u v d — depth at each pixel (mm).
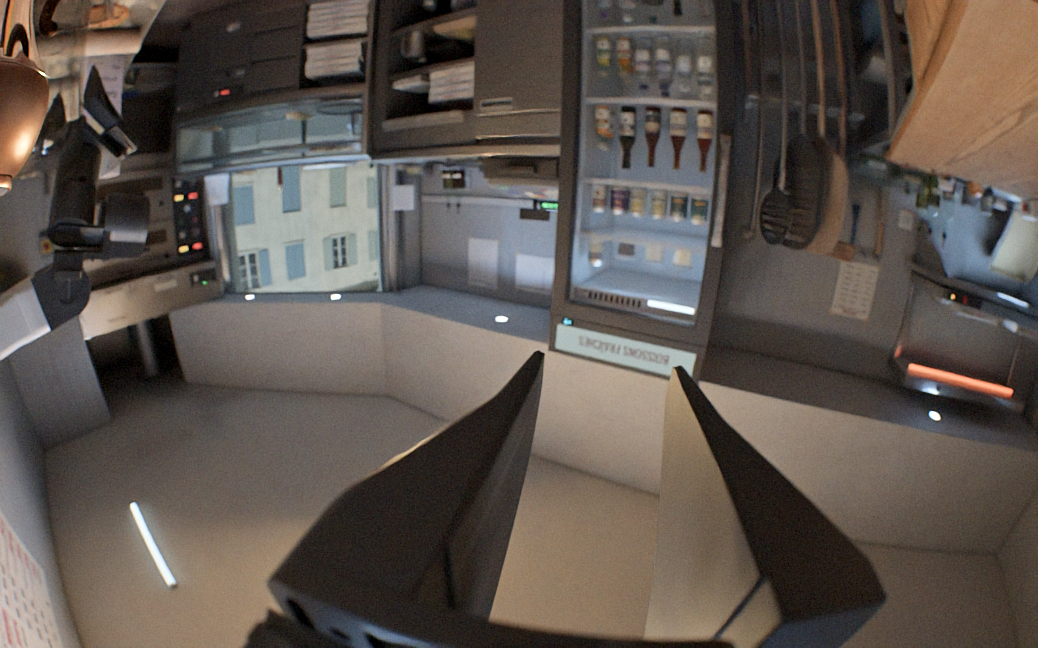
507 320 2071
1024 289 714
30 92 63
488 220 2326
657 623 69
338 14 1615
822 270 1441
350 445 1992
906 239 1157
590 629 1041
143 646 645
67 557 793
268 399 2343
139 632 688
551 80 1368
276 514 1448
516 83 1444
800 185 1186
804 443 1255
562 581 1250
